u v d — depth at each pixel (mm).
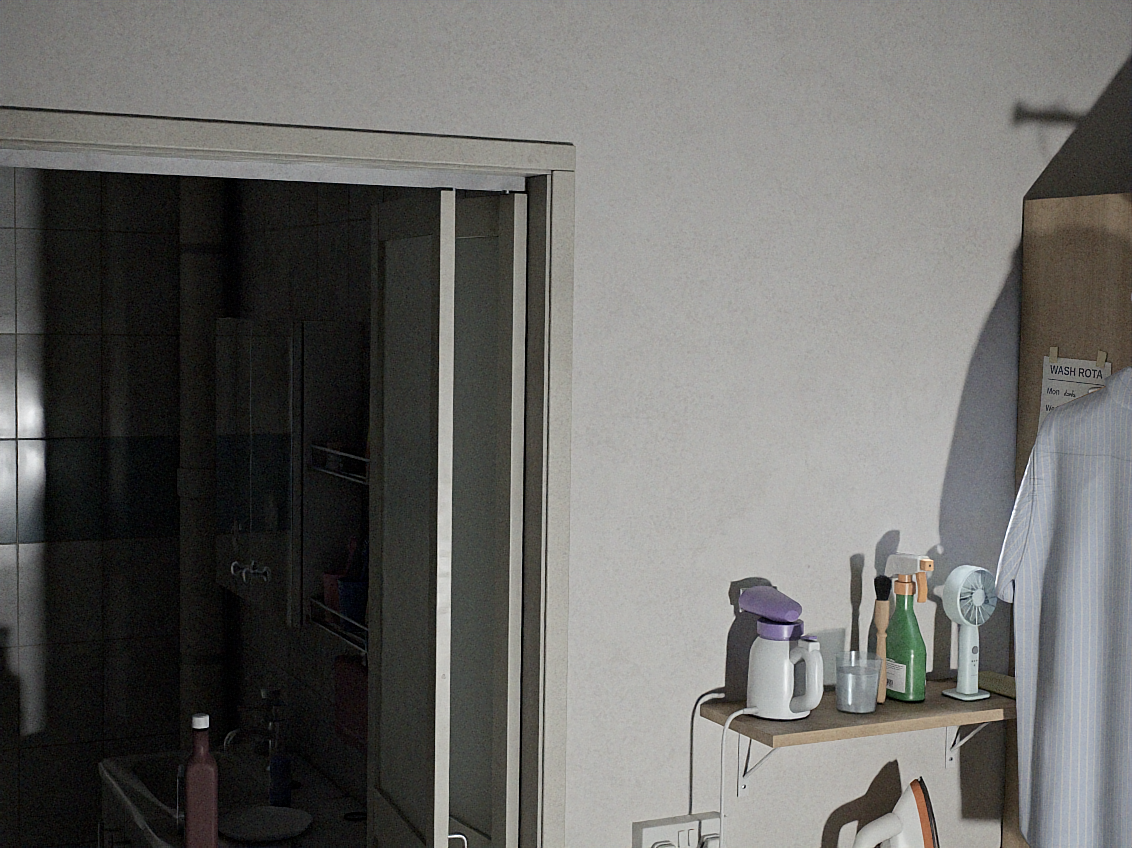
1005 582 2420
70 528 4041
